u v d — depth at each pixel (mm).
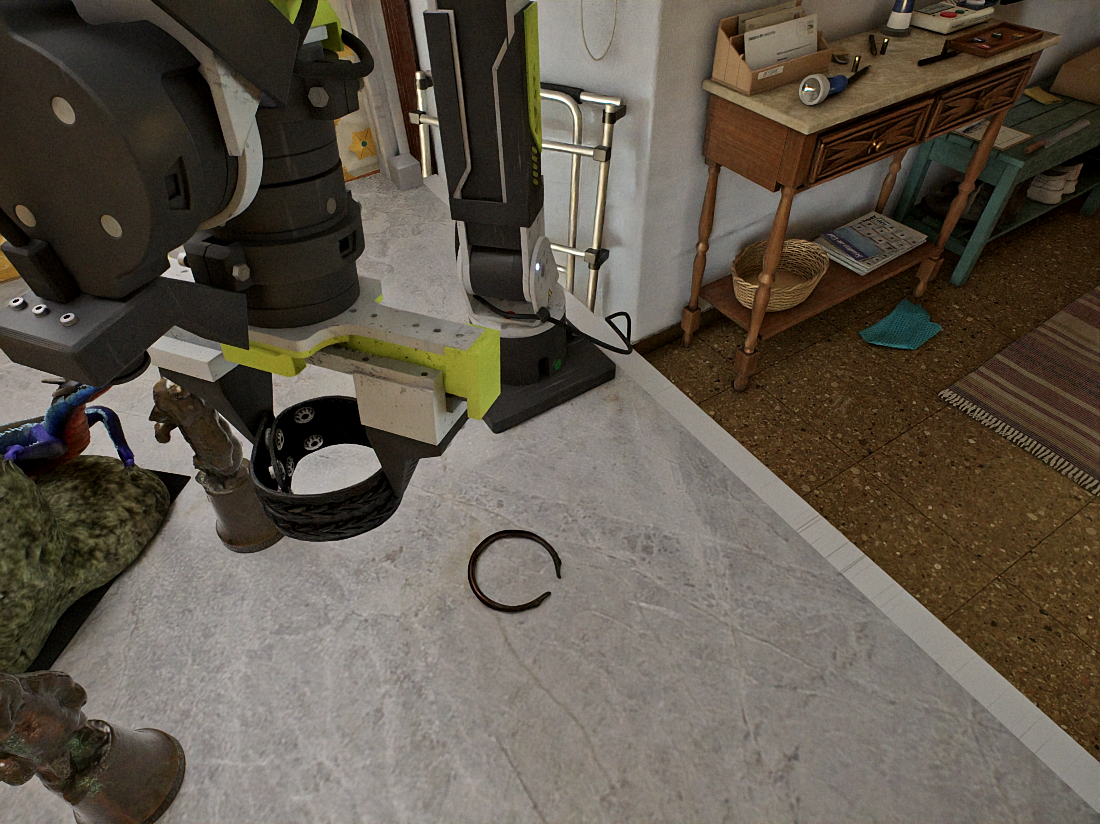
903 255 2015
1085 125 2019
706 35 1428
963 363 1956
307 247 238
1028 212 2255
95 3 176
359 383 266
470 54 425
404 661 458
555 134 1623
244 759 417
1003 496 1618
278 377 672
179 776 406
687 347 2050
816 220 2104
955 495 1625
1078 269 2263
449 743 419
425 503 553
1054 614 1401
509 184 477
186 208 177
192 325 225
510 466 578
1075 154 2075
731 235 1912
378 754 416
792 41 1432
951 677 436
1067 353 1962
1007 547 1518
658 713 427
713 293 1916
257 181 202
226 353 266
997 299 2164
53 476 519
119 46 160
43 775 340
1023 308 2126
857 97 1387
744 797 392
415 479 571
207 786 407
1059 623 1387
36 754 331
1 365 703
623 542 519
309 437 358
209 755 420
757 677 441
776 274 1959
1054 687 1297
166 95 165
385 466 306
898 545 1533
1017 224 2206
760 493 550
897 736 412
